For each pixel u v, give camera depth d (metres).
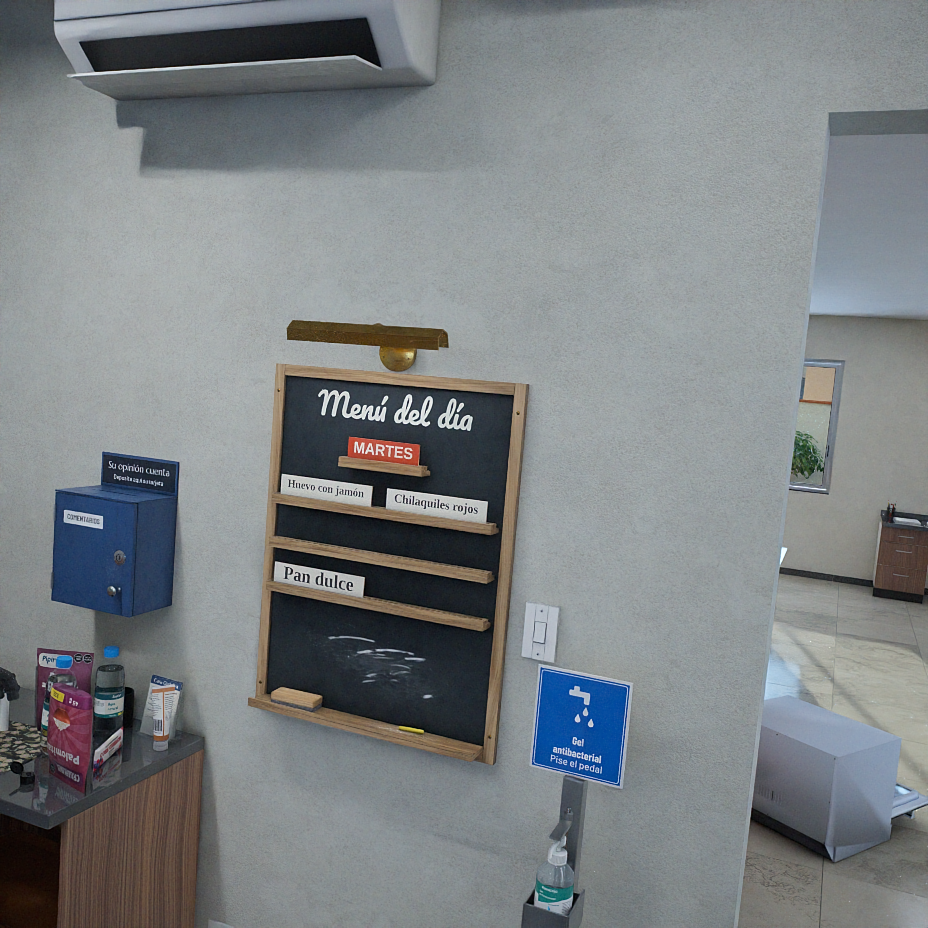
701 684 1.766
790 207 1.655
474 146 1.881
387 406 1.978
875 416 9.376
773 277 1.673
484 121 1.869
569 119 1.802
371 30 1.773
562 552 1.858
